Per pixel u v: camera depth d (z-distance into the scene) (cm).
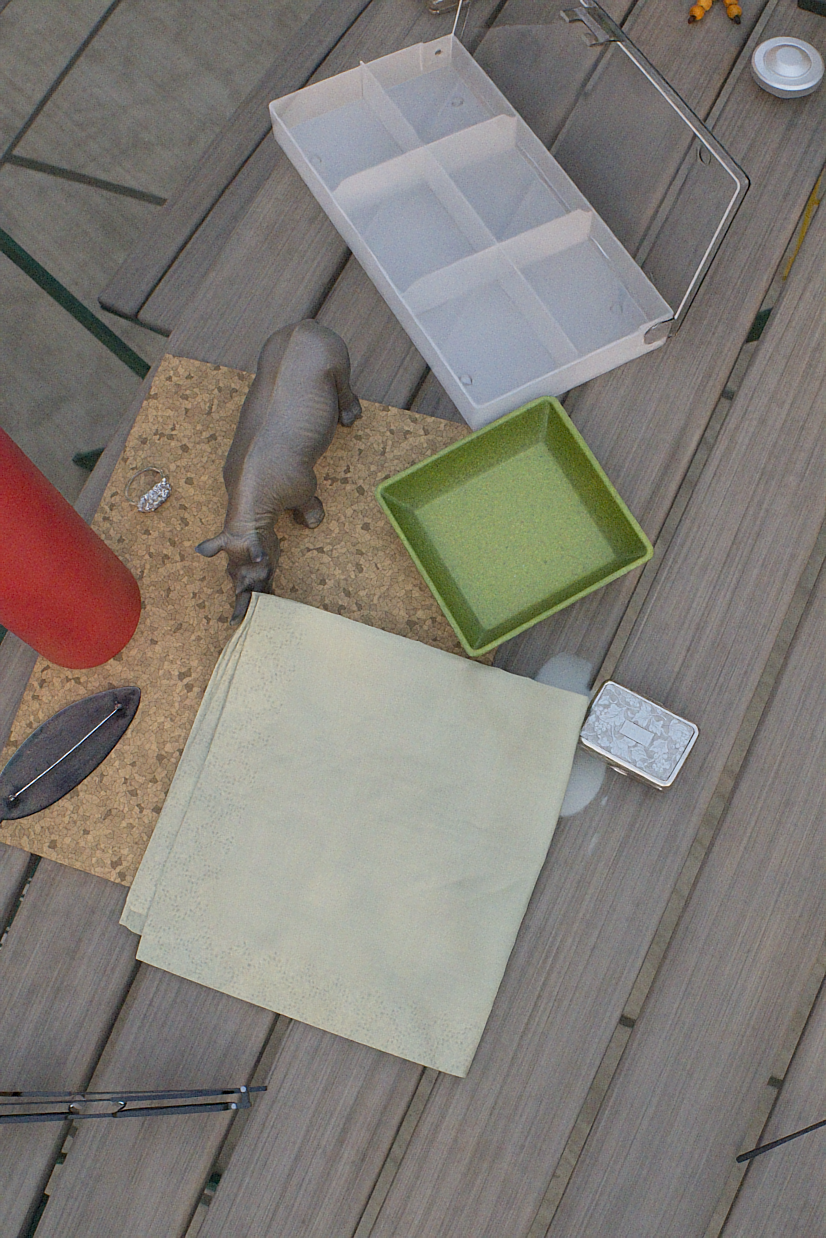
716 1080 52.1
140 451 57.5
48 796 53.9
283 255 60.2
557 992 52.8
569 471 56.4
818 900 53.7
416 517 56.1
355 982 52.1
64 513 46.8
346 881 52.9
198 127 146.8
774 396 58.6
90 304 141.3
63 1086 51.8
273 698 54.3
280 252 60.3
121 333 140.3
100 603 51.4
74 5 151.8
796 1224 50.8
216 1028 52.4
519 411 55.7
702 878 53.9
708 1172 51.3
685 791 54.6
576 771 54.7
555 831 54.2
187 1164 51.1
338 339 53.4
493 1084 52.0
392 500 55.4
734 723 55.3
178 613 55.8
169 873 52.9
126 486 56.9
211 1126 51.5
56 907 53.4
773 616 56.3
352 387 58.6
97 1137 51.3
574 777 54.7
